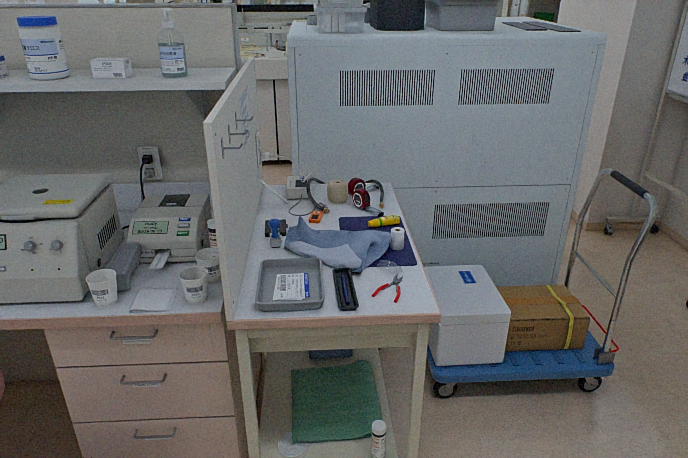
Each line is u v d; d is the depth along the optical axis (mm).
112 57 1676
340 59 2038
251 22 4795
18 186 1464
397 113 2143
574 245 2260
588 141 3419
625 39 2989
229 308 1241
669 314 2643
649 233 3456
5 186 1464
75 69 1667
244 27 4847
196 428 1527
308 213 1804
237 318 1267
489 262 2477
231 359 1469
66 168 1825
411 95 2118
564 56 2083
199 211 1591
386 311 1293
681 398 2125
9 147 1782
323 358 2007
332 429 1691
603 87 3227
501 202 2345
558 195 2346
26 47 1462
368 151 2206
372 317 1276
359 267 1427
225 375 1449
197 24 1649
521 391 2160
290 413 1762
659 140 3240
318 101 2103
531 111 2172
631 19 2928
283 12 4763
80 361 1400
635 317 2620
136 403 1474
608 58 3165
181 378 1445
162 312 1323
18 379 2205
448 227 2387
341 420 1726
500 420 2021
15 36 1633
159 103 1747
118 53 1672
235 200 1332
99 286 1306
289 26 4780
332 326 1282
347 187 1880
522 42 2050
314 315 1278
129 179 1855
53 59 1488
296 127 2144
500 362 2060
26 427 1990
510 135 2212
